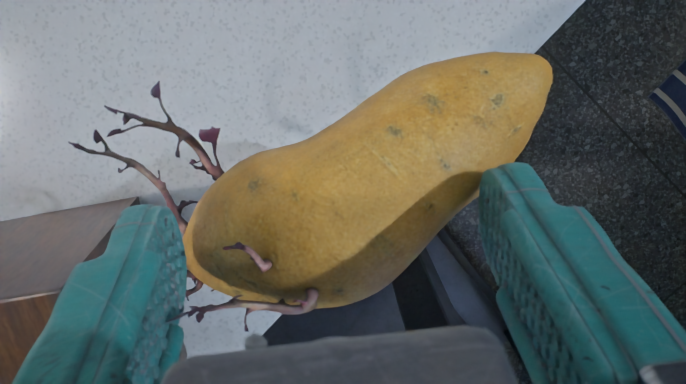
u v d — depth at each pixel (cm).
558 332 10.4
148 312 12.2
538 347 11.7
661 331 8.9
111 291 11.2
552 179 123.4
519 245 11.5
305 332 104.5
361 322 104.3
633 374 8.4
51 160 24.9
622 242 129.2
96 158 24.9
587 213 11.9
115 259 12.0
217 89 24.2
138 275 11.7
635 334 8.9
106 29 23.2
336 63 24.0
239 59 23.8
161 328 12.7
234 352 5.2
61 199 25.5
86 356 9.8
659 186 125.0
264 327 28.1
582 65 115.4
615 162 122.7
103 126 24.5
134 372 11.0
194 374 5.0
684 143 121.9
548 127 119.5
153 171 25.2
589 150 121.5
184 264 15.4
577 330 9.3
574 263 10.5
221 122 24.6
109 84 23.9
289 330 104.2
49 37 23.2
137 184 25.4
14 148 24.6
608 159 122.4
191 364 5.1
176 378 5.0
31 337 18.0
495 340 5.1
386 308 103.5
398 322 104.6
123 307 10.8
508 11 23.6
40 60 23.5
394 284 51.7
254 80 24.1
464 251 128.2
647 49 114.9
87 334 10.2
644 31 113.7
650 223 127.9
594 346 8.9
